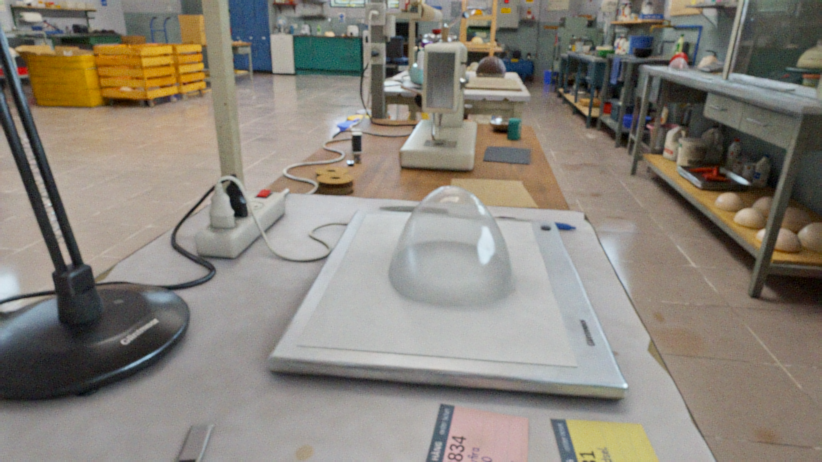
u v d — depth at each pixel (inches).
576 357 19.14
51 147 188.77
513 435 16.52
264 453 15.63
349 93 356.24
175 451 15.62
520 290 23.85
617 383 17.82
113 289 22.56
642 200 145.56
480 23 361.53
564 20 345.04
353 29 458.28
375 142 64.99
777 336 81.52
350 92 361.56
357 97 337.55
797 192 126.74
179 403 17.58
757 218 105.45
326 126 239.69
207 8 33.30
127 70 269.78
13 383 17.24
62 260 19.19
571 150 203.84
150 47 272.03
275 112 273.74
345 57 459.76
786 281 99.79
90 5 436.86
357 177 49.92
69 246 19.58
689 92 165.63
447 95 51.77
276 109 283.34
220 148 36.55
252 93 344.47
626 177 168.08
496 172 52.81
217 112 35.65
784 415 64.63
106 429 16.39
